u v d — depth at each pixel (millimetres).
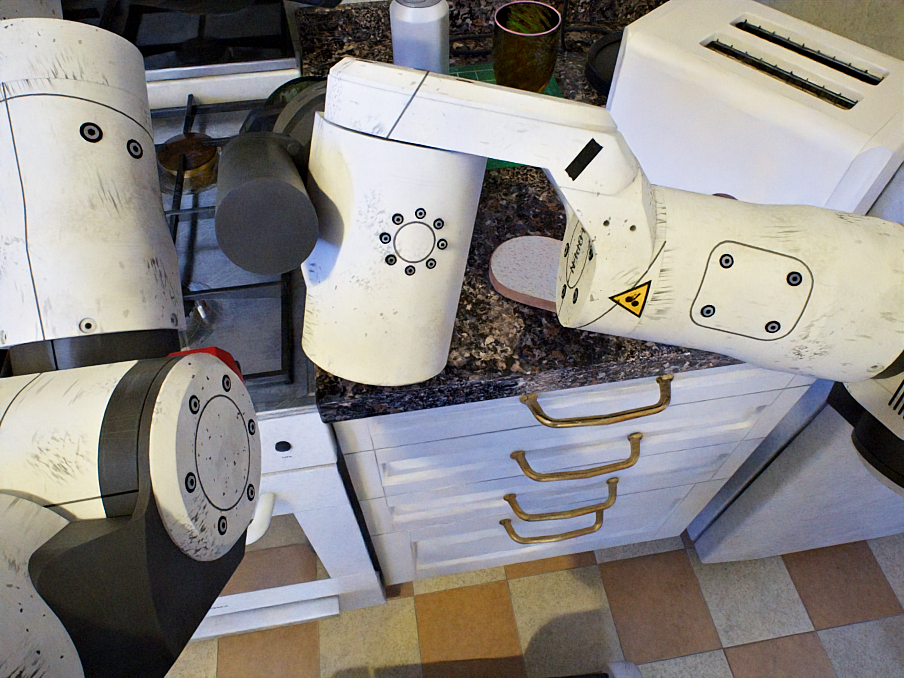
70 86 251
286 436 654
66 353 246
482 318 625
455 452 806
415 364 257
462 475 851
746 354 262
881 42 690
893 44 675
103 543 190
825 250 240
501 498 966
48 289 243
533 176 751
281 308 674
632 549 1379
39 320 242
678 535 1273
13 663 163
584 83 865
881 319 241
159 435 206
